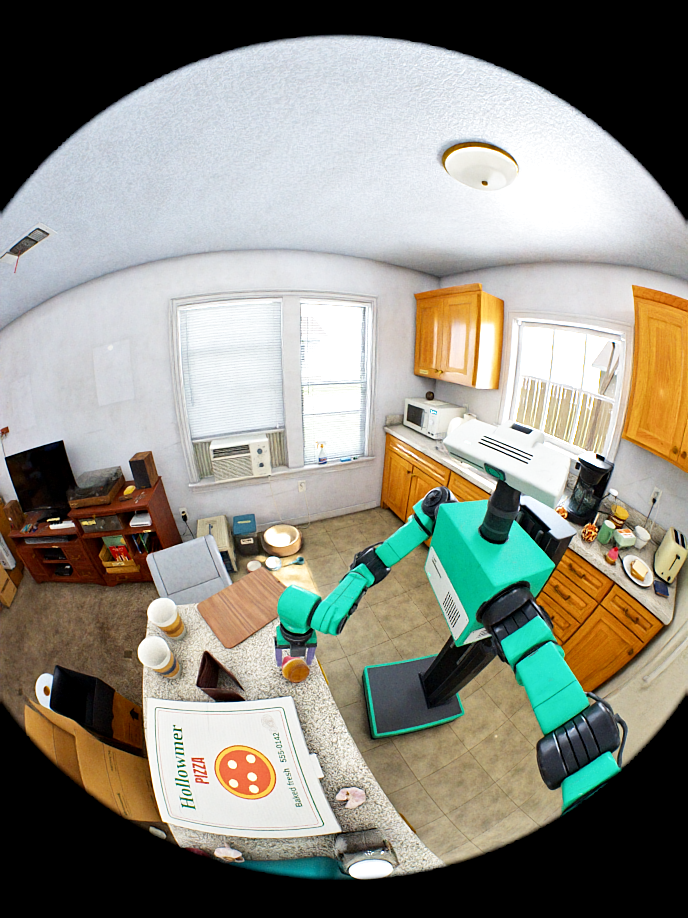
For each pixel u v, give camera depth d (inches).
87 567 50.62
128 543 55.91
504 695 33.62
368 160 21.33
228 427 76.94
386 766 23.65
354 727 32.97
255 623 24.26
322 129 13.92
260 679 18.23
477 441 15.11
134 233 28.85
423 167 21.27
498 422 72.88
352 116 11.19
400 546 24.91
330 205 36.85
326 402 86.30
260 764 9.13
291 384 78.34
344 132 14.67
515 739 21.69
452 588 18.24
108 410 57.60
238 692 16.45
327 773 9.64
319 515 100.69
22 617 24.14
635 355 22.92
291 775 8.57
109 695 19.23
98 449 59.53
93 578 52.44
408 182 26.48
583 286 34.46
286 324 70.61
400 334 85.65
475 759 20.70
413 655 49.18
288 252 61.75
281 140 15.55
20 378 35.03
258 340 70.74
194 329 61.78
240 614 25.12
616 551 25.04
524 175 14.56
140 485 59.73
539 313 49.85
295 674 17.88
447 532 20.08
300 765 9.58
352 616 61.22
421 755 25.00
